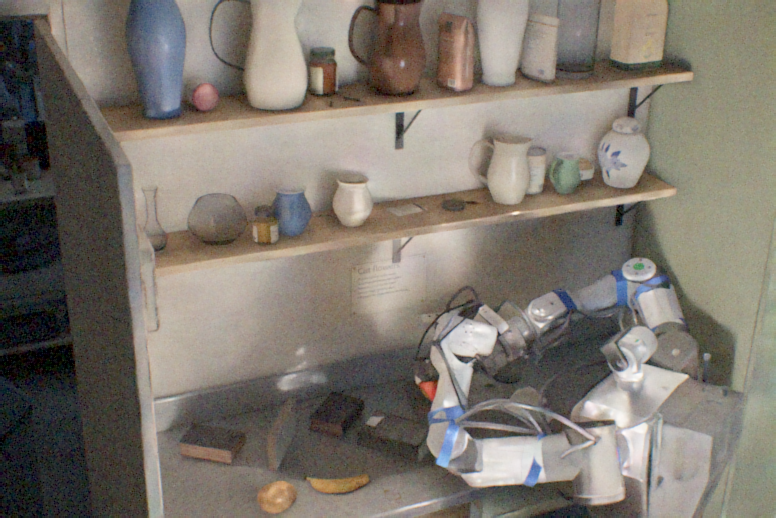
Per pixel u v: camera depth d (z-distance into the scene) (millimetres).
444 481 2525
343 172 2653
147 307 1458
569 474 1969
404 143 2695
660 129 2948
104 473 2190
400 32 2393
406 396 2881
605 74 2705
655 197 2854
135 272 1408
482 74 2604
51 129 2153
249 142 2515
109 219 1472
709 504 3005
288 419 2608
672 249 2982
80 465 4025
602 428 1949
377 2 2390
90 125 1517
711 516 3005
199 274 2595
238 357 2735
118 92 2338
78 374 2463
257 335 2733
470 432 2723
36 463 3337
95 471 2416
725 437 2050
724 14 2645
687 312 2963
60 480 3935
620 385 2136
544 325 2468
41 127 4474
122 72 2325
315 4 2451
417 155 2725
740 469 2894
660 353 2273
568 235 3042
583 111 2893
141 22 2151
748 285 2716
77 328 2288
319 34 2484
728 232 2755
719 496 2958
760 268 2666
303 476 2533
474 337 2181
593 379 2985
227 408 2757
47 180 4429
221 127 2256
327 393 2874
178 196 2493
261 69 2293
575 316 2523
